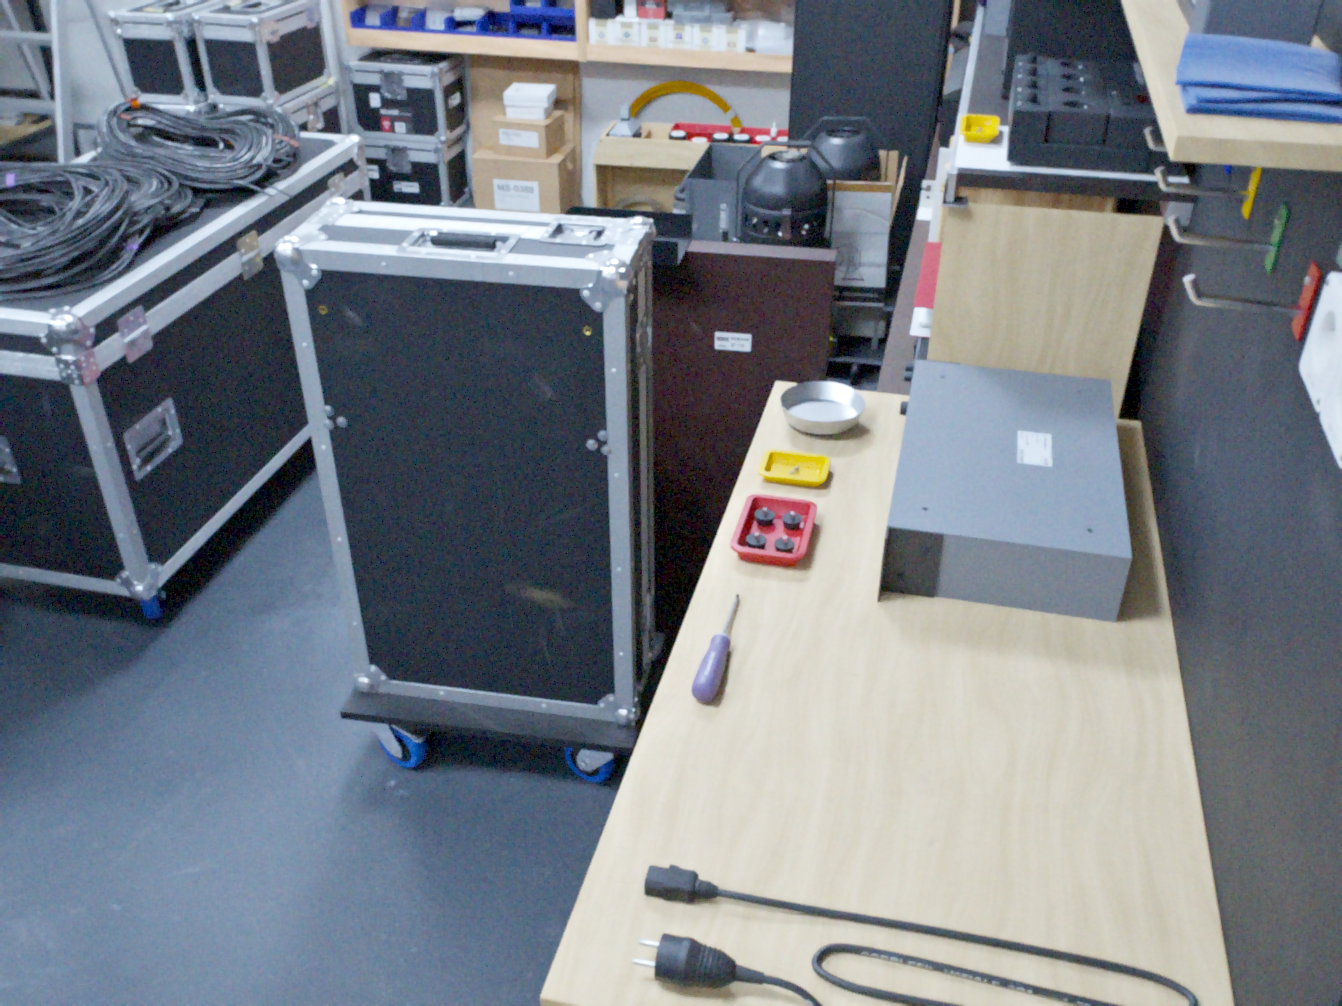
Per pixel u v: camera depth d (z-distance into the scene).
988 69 2.084
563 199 4.504
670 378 2.445
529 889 2.030
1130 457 1.650
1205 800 1.117
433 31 4.459
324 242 1.775
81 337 2.194
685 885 1.022
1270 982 0.878
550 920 1.978
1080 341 1.701
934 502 1.393
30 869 2.069
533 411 1.840
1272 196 1.176
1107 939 1.000
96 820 2.159
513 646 2.105
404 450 1.921
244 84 3.968
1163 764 1.167
